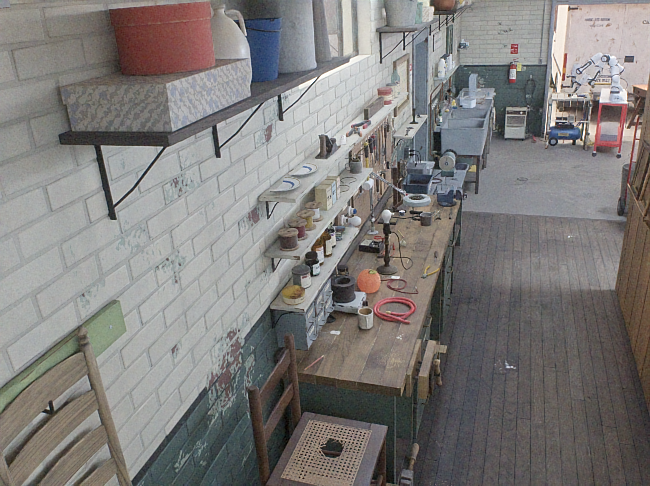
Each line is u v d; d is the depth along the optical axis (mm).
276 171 2582
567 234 6133
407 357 2756
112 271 1552
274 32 1850
